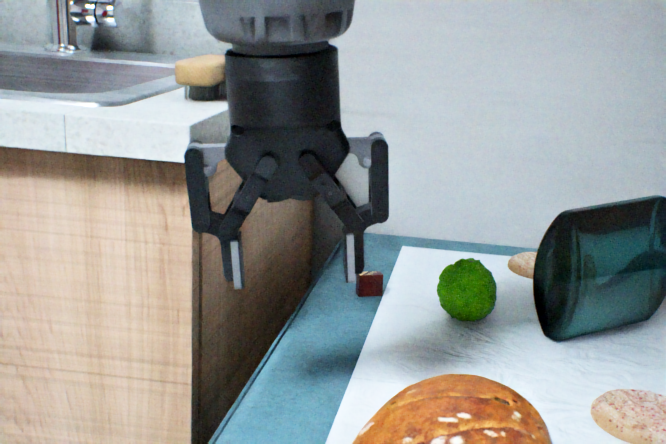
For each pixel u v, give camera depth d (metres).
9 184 0.736
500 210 1.179
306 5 0.532
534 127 1.143
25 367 0.782
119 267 0.741
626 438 0.646
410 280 0.971
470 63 1.134
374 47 1.149
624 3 1.086
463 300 0.835
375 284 0.914
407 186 1.191
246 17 0.533
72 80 1.084
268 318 1.010
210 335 0.792
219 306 0.811
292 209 1.081
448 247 1.102
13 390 0.790
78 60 1.078
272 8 0.528
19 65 1.091
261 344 0.989
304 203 1.150
